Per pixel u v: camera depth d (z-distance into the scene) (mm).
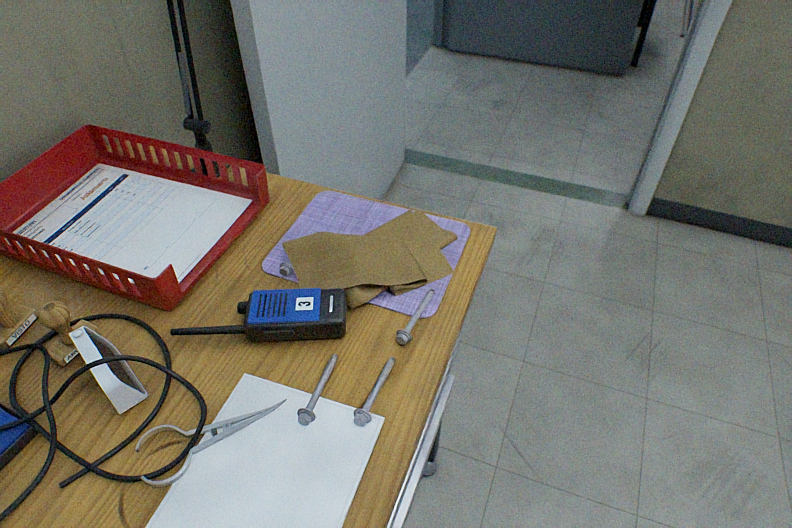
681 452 1327
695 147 1745
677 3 3528
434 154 2262
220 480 528
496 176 2150
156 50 1025
